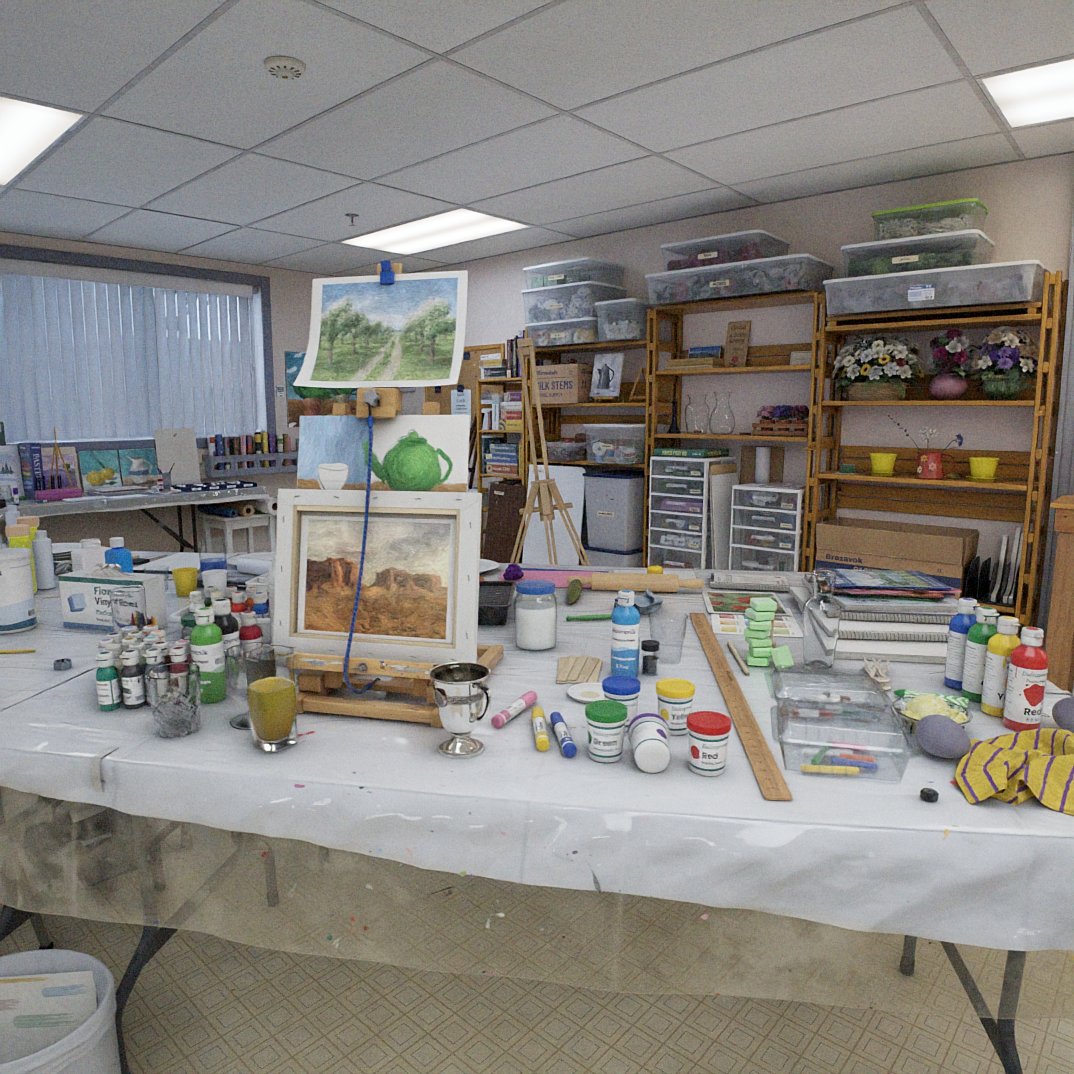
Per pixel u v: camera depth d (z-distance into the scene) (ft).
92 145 9.648
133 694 4.108
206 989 5.136
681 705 3.766
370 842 3.288
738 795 3.196
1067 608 8.950
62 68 7.414
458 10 6.550
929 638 5.132
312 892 6.267
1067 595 8.935
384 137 9.688
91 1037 3.569
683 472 13.470
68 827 6.064
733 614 6.090
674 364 13.396
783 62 7.524
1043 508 10.608
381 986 5.204
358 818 3.248
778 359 12.957
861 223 11.828
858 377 11.393
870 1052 4.575
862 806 3.083
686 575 7.536
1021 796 3.051
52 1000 3.935
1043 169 10.078
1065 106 8.343
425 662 3.973
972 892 2.841
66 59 7.223
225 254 16.651
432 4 6.439
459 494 3.940
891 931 2.921
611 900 6.173
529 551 15.919
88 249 15.166
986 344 10.138
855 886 2.928
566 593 6.850
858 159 10.425
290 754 3.595
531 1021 4.894
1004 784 3.031
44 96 8.065
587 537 15.219
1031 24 6.533
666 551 14.302
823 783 3.289
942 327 10.771
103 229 14.156
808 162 10.612
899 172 10.974
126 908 5.994
